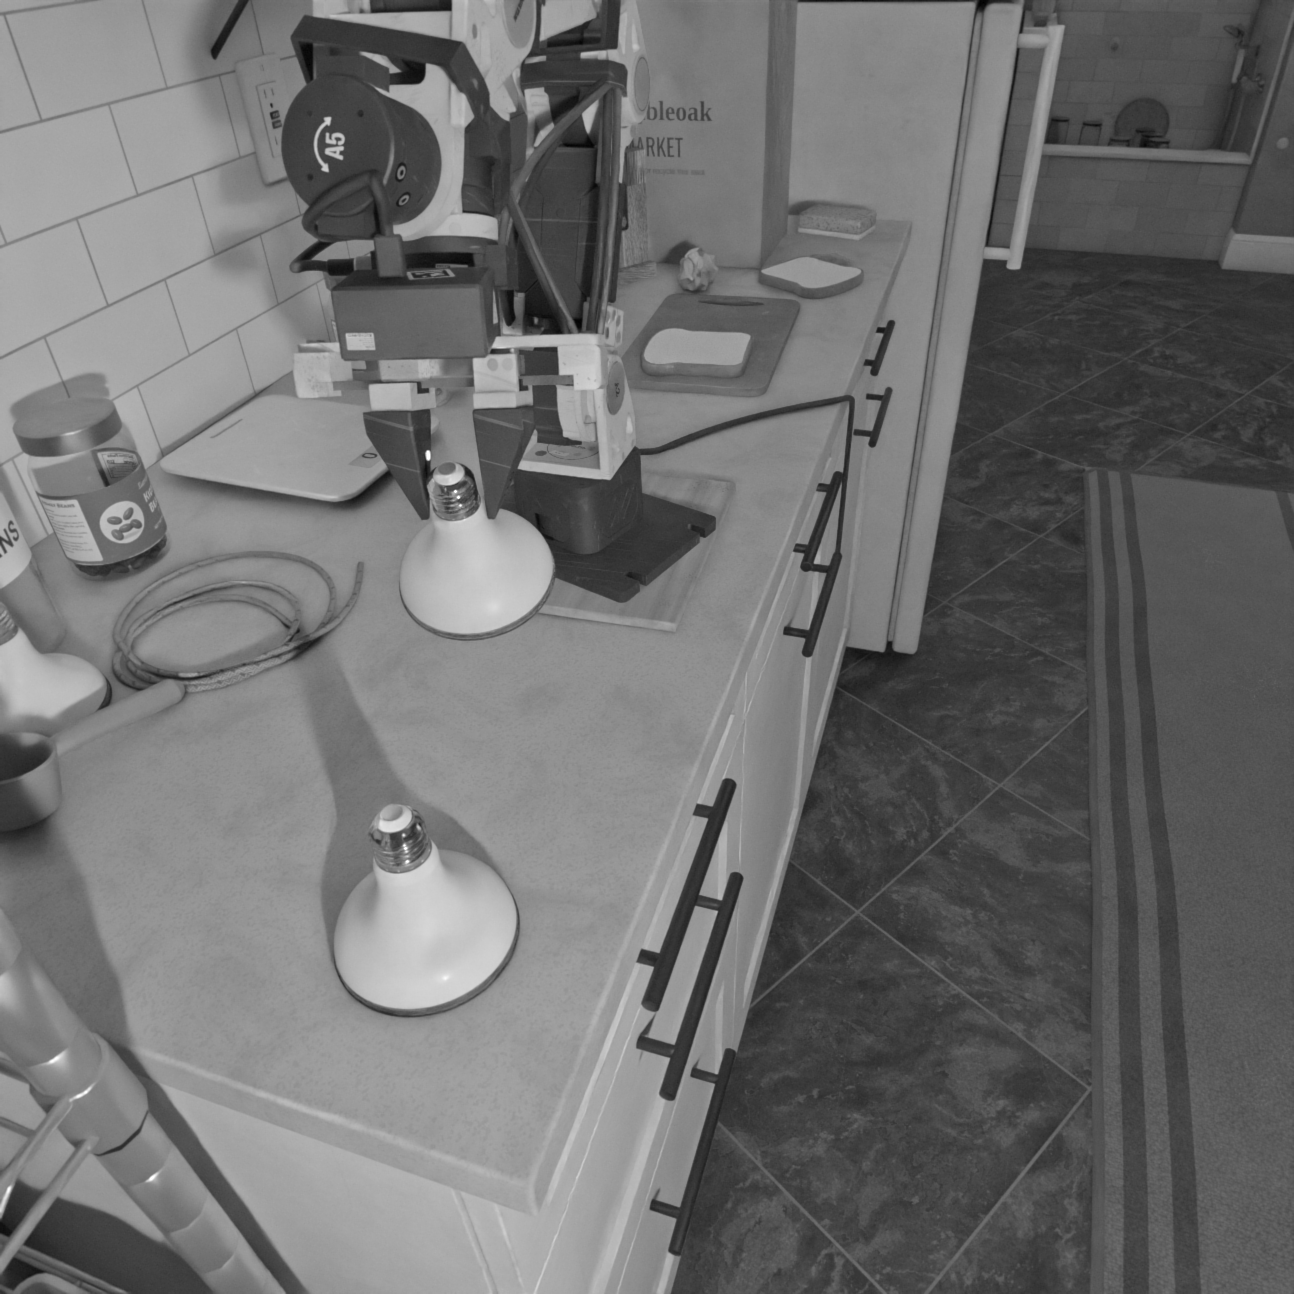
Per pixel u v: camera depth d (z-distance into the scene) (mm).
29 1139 351
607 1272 723
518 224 588
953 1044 1398
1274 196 3844
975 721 1930
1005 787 1788
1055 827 1708
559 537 750
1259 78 3892
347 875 532
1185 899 1572
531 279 665
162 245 900
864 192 1528
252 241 1012
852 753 1873
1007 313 3701
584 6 553
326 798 578
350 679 666
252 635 710
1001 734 1898
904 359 1668
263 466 884
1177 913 1551
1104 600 2222
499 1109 426
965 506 2582
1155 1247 1171
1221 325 3541
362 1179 473
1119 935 1524
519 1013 463
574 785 579
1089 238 4239
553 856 538
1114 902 1574
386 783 586
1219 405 3013
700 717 622
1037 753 1853
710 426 953
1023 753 1855
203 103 916
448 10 450
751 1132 1311
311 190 424
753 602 719
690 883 645
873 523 1877
